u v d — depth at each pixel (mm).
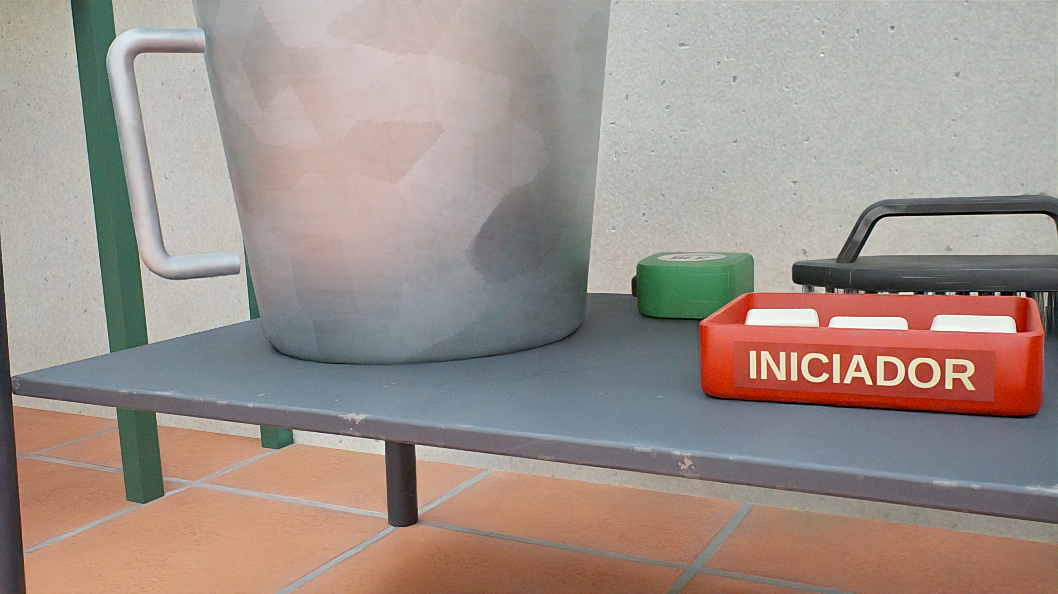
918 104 716
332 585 706
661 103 810
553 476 915
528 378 437
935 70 707
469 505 853
